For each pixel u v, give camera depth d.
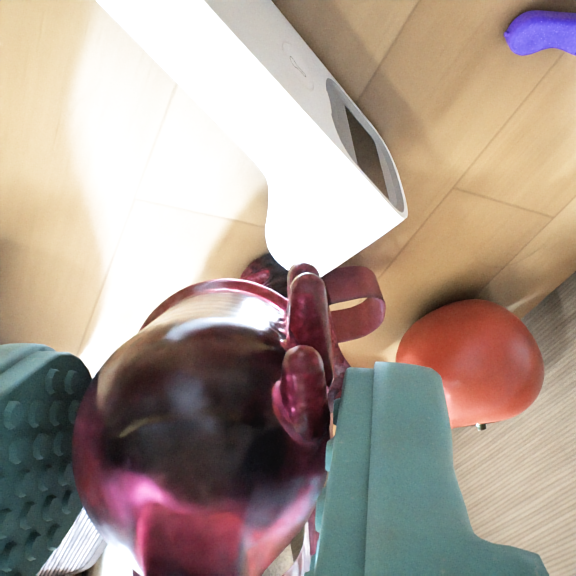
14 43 0.160
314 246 0.191
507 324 0.255
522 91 0.202
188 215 0.217
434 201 0.234
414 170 0.220
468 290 0.284
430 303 0.287
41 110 0.176
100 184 0.200
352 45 0.178
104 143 0.188
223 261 0.239
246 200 0.217
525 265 0.277
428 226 0.245
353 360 0.314
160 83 0.176
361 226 0.182
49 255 0.220
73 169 0.193
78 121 0.181
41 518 0.073
